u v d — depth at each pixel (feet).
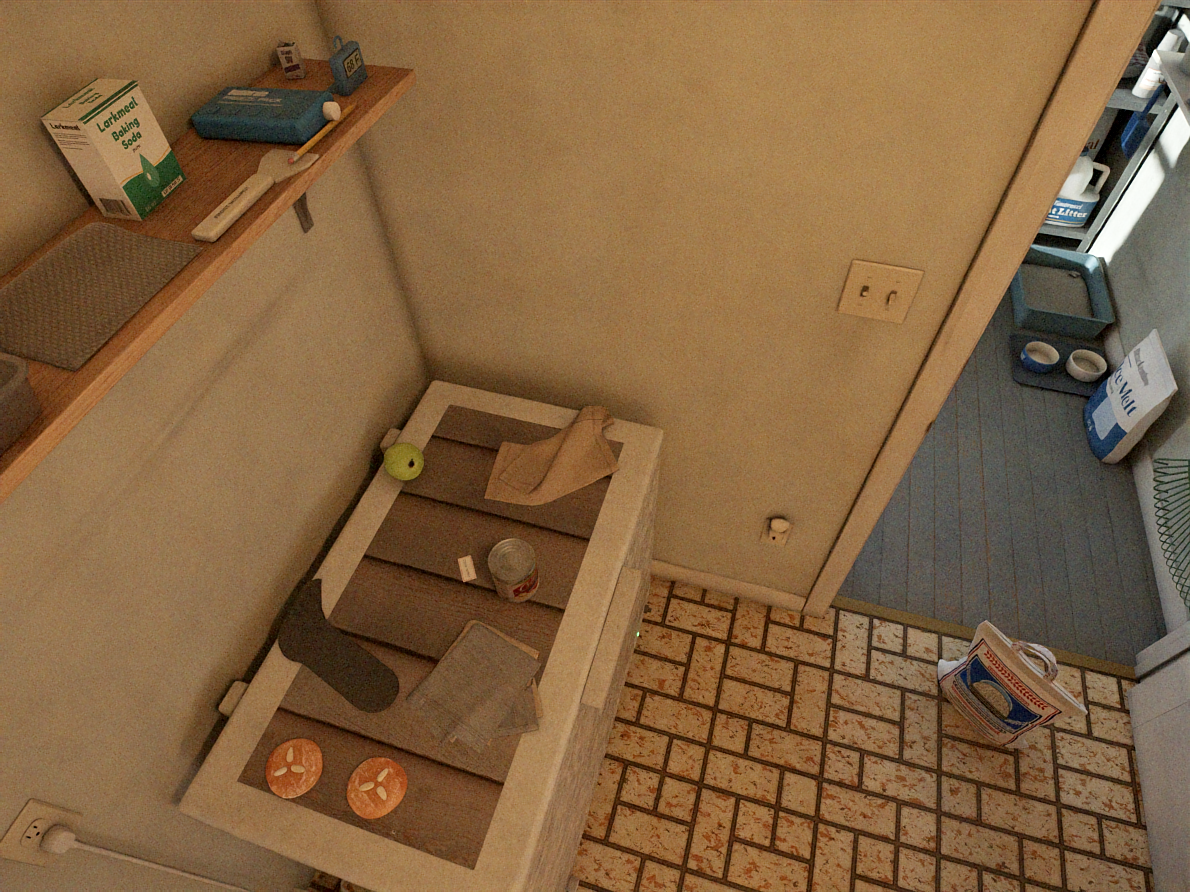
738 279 4.028
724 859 5.524
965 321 3.738
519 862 3.173
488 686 3.636
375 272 4.560
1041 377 8.746
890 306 3.840
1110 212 9.767
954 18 2.721
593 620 3.920
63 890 3.071
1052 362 8.843
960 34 2.757
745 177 3.525
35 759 2.807
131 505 3.043
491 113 3.665
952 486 7.744
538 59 3.363
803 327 4.157
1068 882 5.333
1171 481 6.704
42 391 1.938
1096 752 5.937
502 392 5.545
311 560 4.550
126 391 2.894
